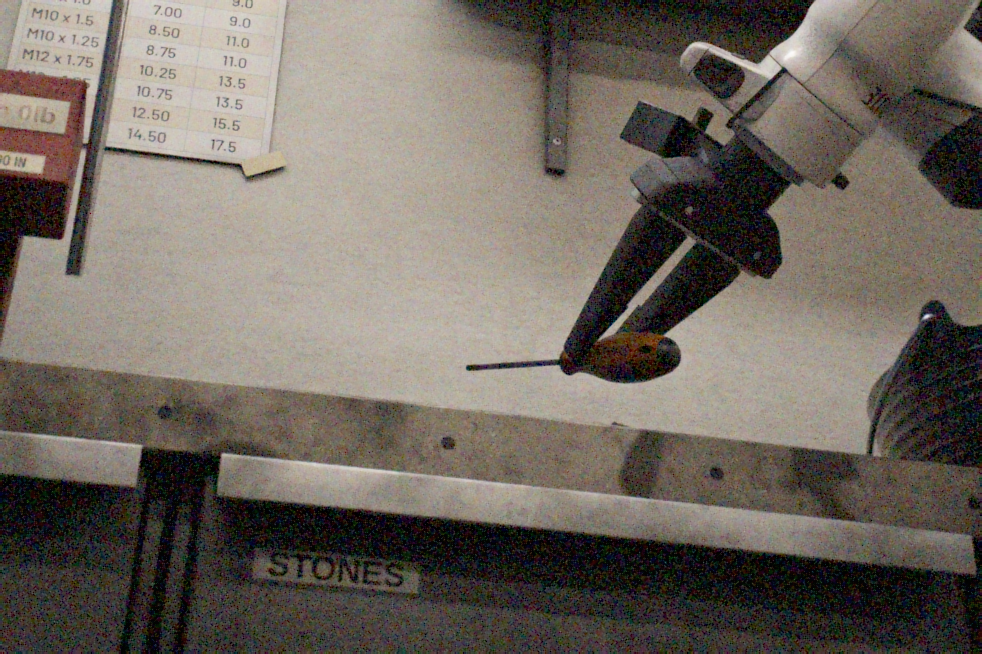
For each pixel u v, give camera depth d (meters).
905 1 1.185
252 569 0.940
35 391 0.959
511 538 0.980
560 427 1.012
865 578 1.012
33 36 1.945
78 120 1.442
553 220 1.956
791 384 1.901
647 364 1.213
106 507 0.943
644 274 1.231
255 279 1.837
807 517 0.989
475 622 0.949
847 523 0.992
